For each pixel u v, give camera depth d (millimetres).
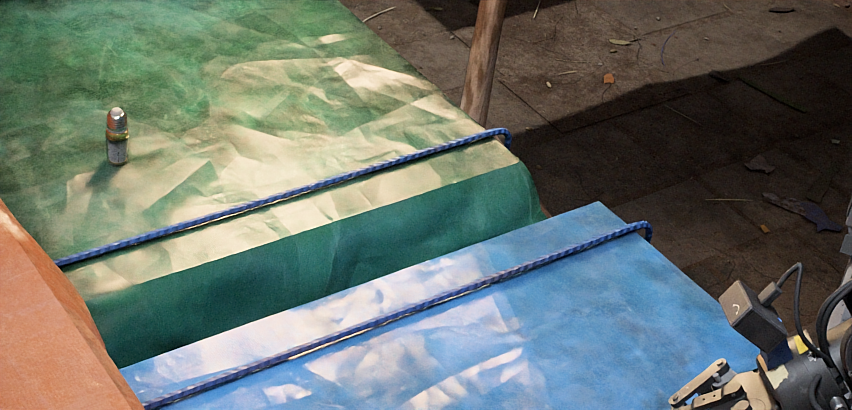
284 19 2229
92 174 1854
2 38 2089
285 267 1805
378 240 1881
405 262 1929
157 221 1792
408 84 2120
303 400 1517
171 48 2121
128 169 1872
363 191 1894
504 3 2504
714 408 1124
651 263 1779
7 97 1970
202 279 1736
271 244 1787
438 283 1698
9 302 973
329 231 1831
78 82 2021
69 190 1821
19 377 919
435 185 1924
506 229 1994
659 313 1702
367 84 2107
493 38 2540
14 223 1057
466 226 1962
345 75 2120
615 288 1730
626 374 1610
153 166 1884
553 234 1803
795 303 1057
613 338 1656
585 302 1703
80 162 1871
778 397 1073
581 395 1574
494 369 1591
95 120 1951
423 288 1687
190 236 1777
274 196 1843
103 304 1670
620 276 1751
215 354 1557
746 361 1652
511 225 1997
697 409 1130
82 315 1020
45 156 1872
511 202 1986
